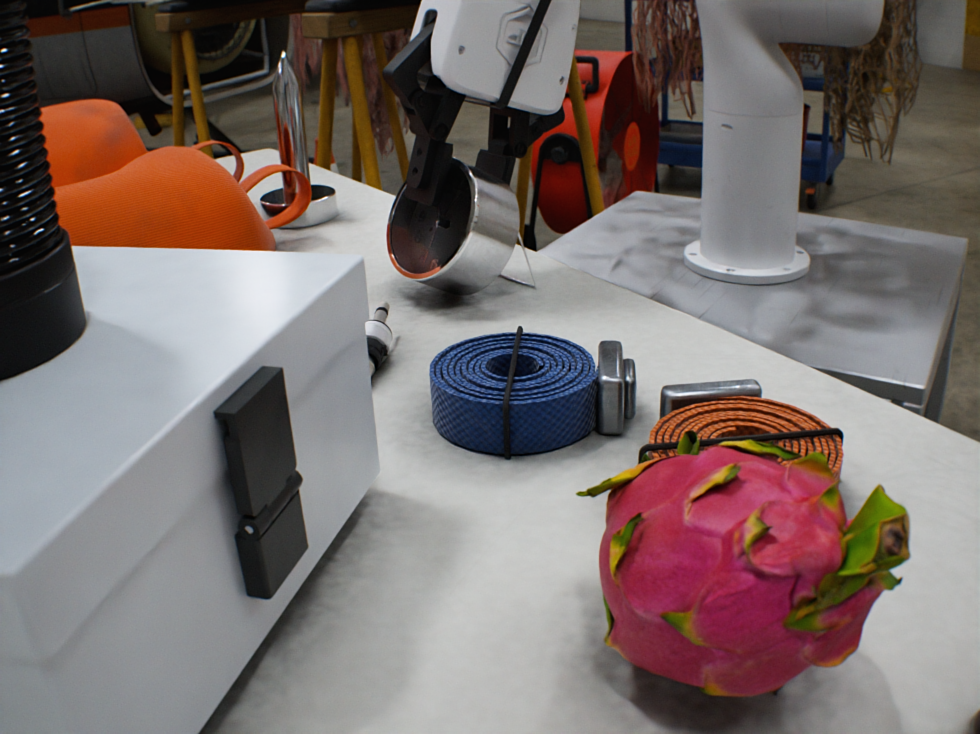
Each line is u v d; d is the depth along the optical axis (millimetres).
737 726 279
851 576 220
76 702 215
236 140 5920
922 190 4257
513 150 614
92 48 3232
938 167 4672
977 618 311
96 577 221
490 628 329
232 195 598
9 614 196
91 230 545
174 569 258
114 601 231
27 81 274
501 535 380
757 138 835
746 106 826
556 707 293
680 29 2489
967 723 267
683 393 419
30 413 260
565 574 355
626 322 569
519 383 445
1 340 277
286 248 733
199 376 277
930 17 8391
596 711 290
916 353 729
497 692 300
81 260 389
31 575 197
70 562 211
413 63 556
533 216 3119
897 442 426
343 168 4992
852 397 469
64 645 211
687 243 995
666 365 514
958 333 2759
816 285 872
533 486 412
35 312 285
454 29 543
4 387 277
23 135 273
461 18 542
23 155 273
